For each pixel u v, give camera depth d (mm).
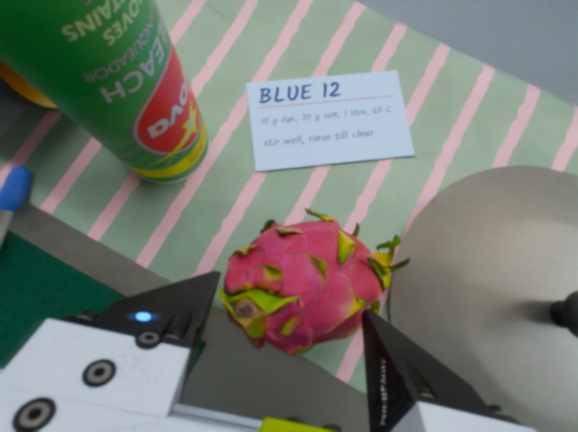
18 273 236
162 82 162
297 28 285
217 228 250
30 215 248
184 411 105
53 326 99
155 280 242
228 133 266
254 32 286
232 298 149
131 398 89
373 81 278
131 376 94
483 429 110
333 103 273
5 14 101
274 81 275
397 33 287
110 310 115
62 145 259
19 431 77
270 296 152
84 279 236
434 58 283
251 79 277
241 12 289
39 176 253
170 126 190
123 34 126
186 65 277
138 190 254
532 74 1336
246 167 261
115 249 244
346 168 264
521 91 279
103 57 127
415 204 259
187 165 240
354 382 232
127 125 169
